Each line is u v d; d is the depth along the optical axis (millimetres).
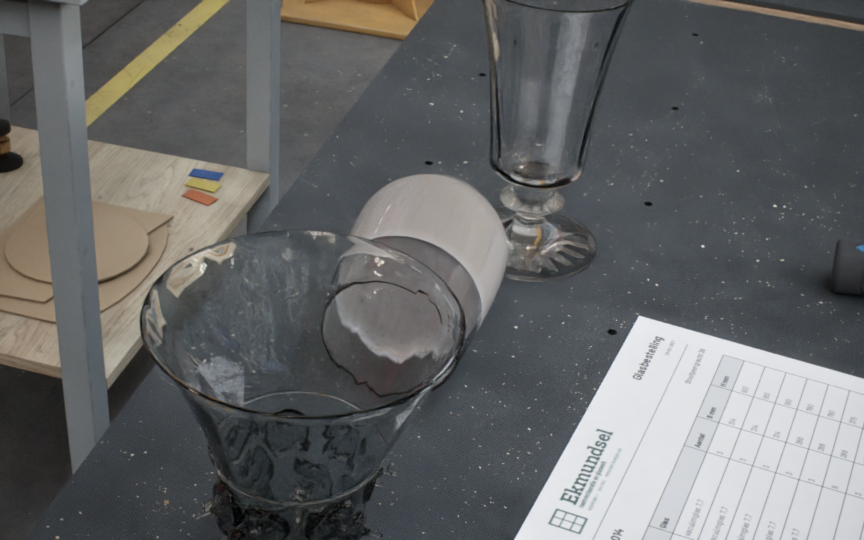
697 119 1018
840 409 721
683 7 1214
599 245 853
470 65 1075
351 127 970
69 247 1513
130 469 649
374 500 642
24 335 1717
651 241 861
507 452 678
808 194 928
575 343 762
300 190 889
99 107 2876
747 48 1143
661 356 754
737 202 911
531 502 648
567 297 801
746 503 653
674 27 1172
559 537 627
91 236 1537
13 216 1962
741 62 1116
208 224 1976
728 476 670
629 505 648
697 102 1044
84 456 1677
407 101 1011
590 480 662
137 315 1771
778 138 999
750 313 797
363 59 3163
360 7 3389
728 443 692
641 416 707
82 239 1515
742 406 719
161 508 628
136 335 1733
